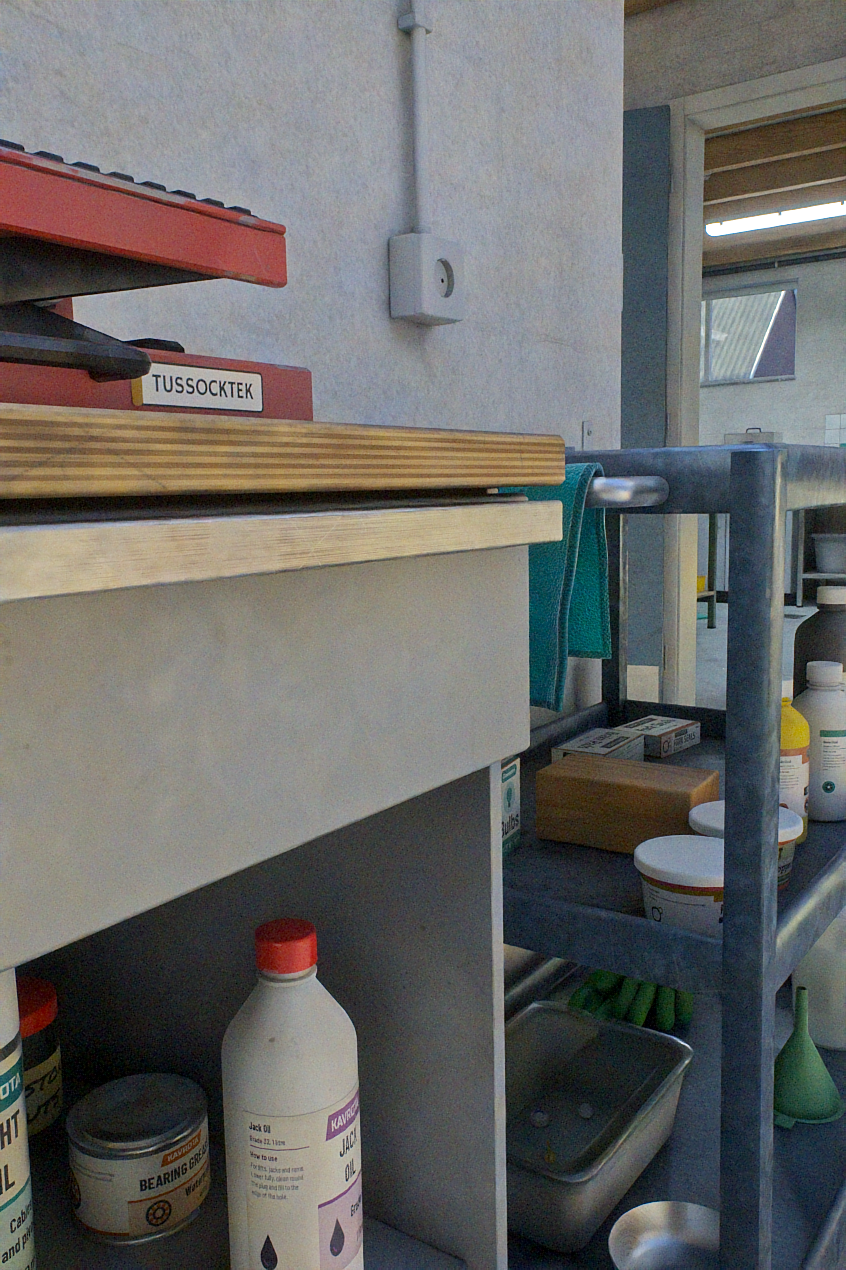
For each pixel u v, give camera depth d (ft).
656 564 12.143
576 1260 3.164
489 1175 1.989
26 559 0.925
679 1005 4.438
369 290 3.725
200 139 3.065
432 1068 2.038
